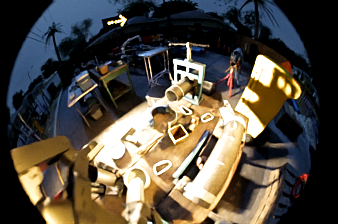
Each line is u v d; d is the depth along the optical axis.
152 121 0.690
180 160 0.530
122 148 0.595
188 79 0.747
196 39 5.375
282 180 0.338
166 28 6.599
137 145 0.617
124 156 0.568
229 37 4.108
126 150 0.596
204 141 0.591
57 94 3.405
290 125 0.848
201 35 4.919
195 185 0.279
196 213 0.309
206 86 1.997
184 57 3.258
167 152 0.571
